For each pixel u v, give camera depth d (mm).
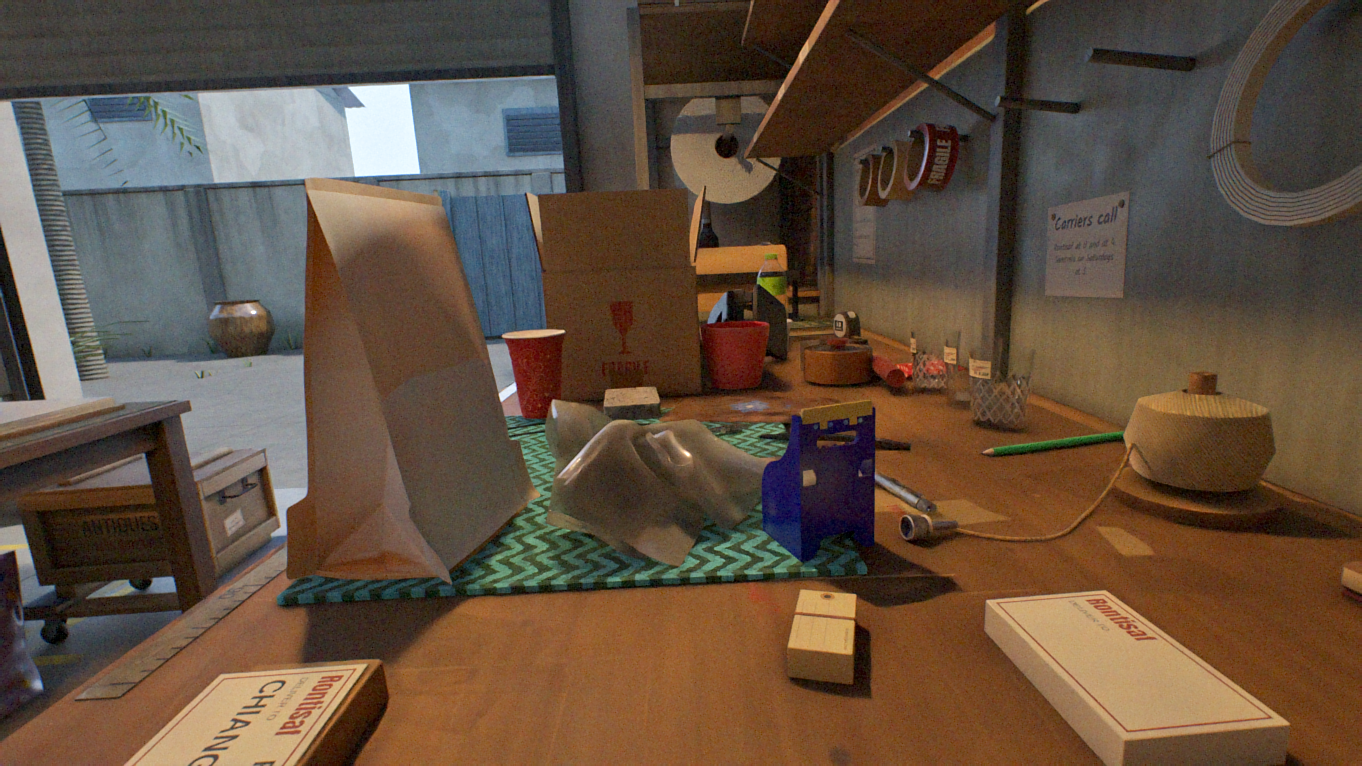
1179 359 606
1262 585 366
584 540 458
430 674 321
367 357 380
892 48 966
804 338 1544
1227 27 535
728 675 310
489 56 2760
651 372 946
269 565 450
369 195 416
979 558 413
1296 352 488
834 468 406
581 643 342
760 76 2680
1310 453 481
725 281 1812
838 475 408
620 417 798
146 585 2342
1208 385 461
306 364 389
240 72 2754
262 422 5034
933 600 367
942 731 268
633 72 1981
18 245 3009
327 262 385
